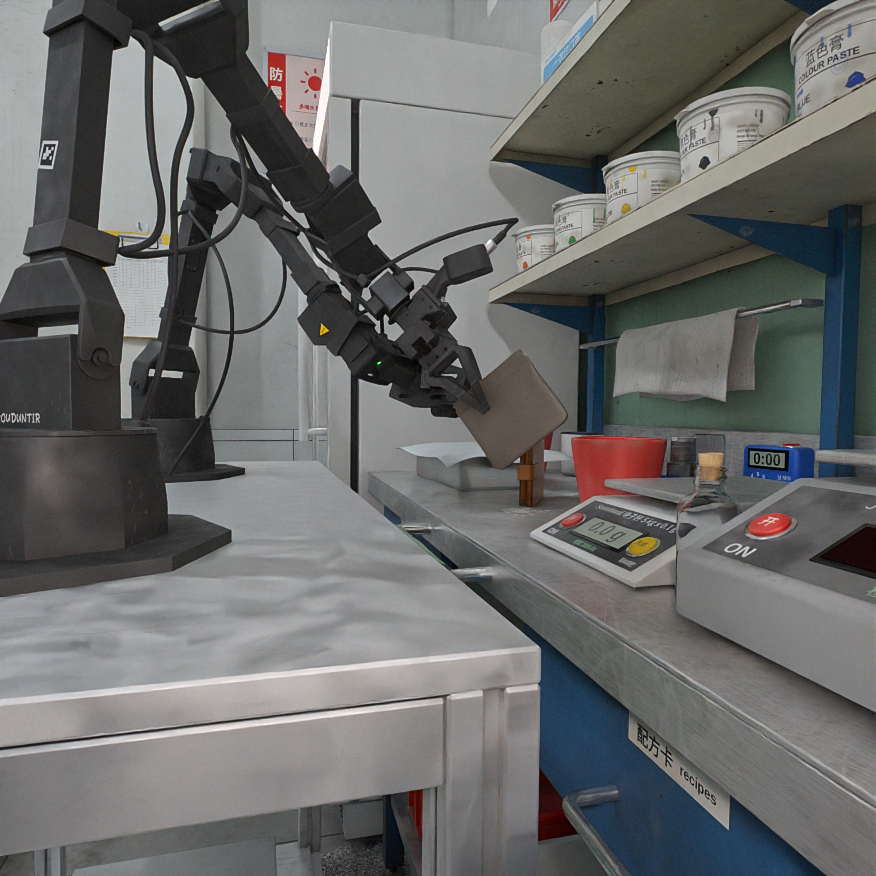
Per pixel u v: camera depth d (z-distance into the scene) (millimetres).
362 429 1363
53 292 396
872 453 356
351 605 311
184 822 226
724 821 312
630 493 704
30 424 406
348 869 1353
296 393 2563
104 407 403
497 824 264
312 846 1206
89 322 386
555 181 1445
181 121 2059
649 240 955
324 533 492
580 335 1562
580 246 959
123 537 391
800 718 264
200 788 227
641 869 383
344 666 238
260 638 265
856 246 789
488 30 2210
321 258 672
